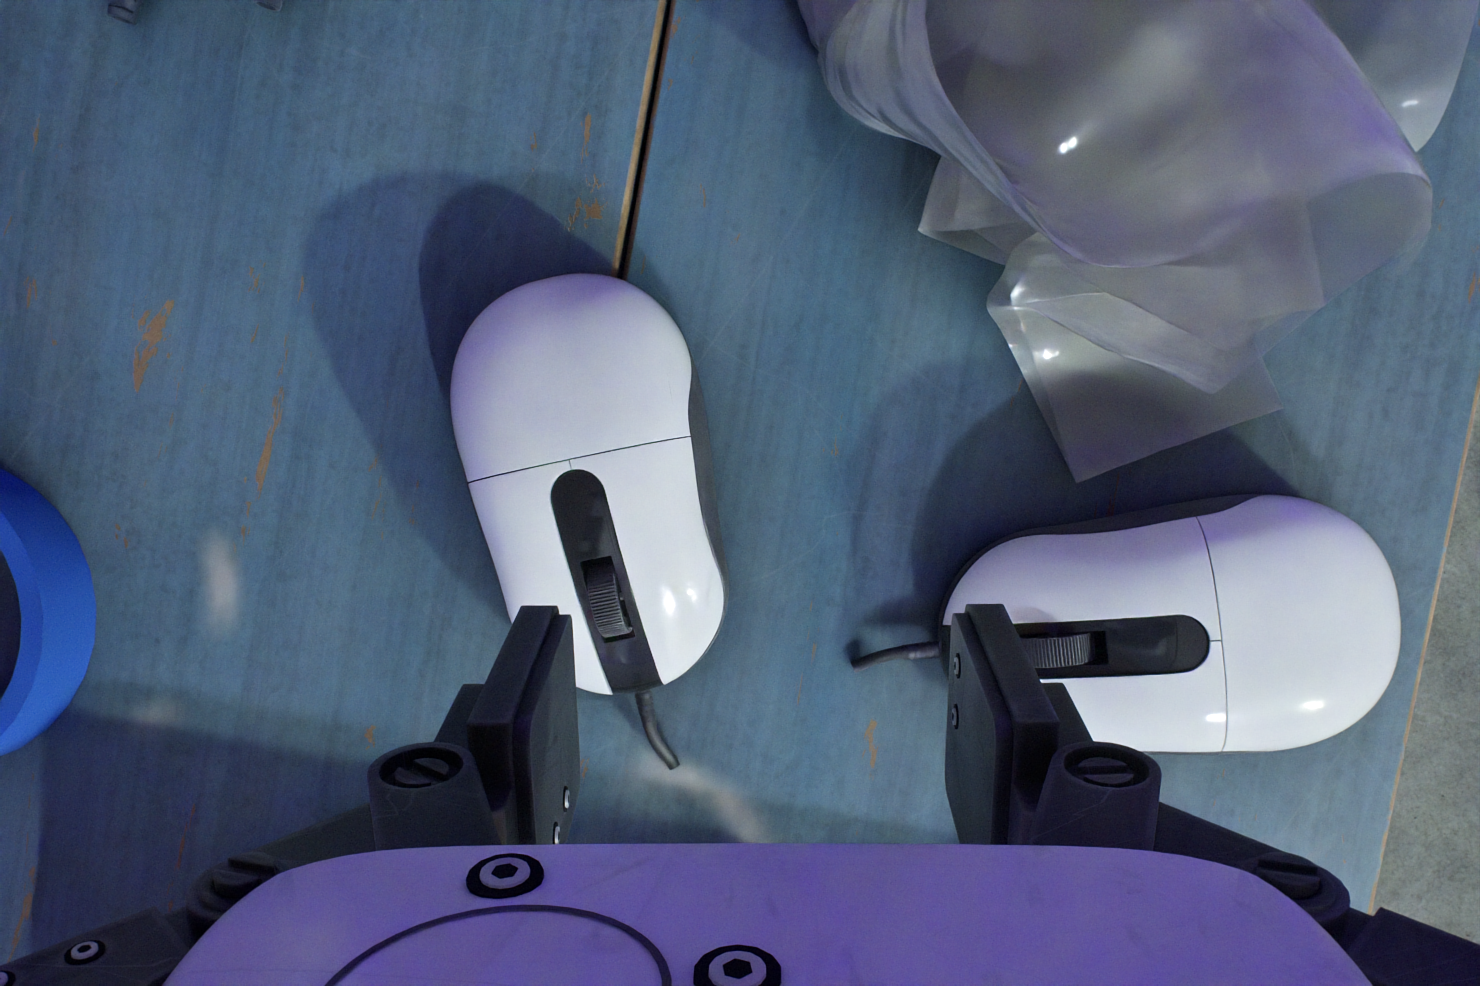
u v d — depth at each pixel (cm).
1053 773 14.4
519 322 32.0
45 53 35.9
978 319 33.9
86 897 36.5
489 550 32.7
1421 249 33.0
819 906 10.7
